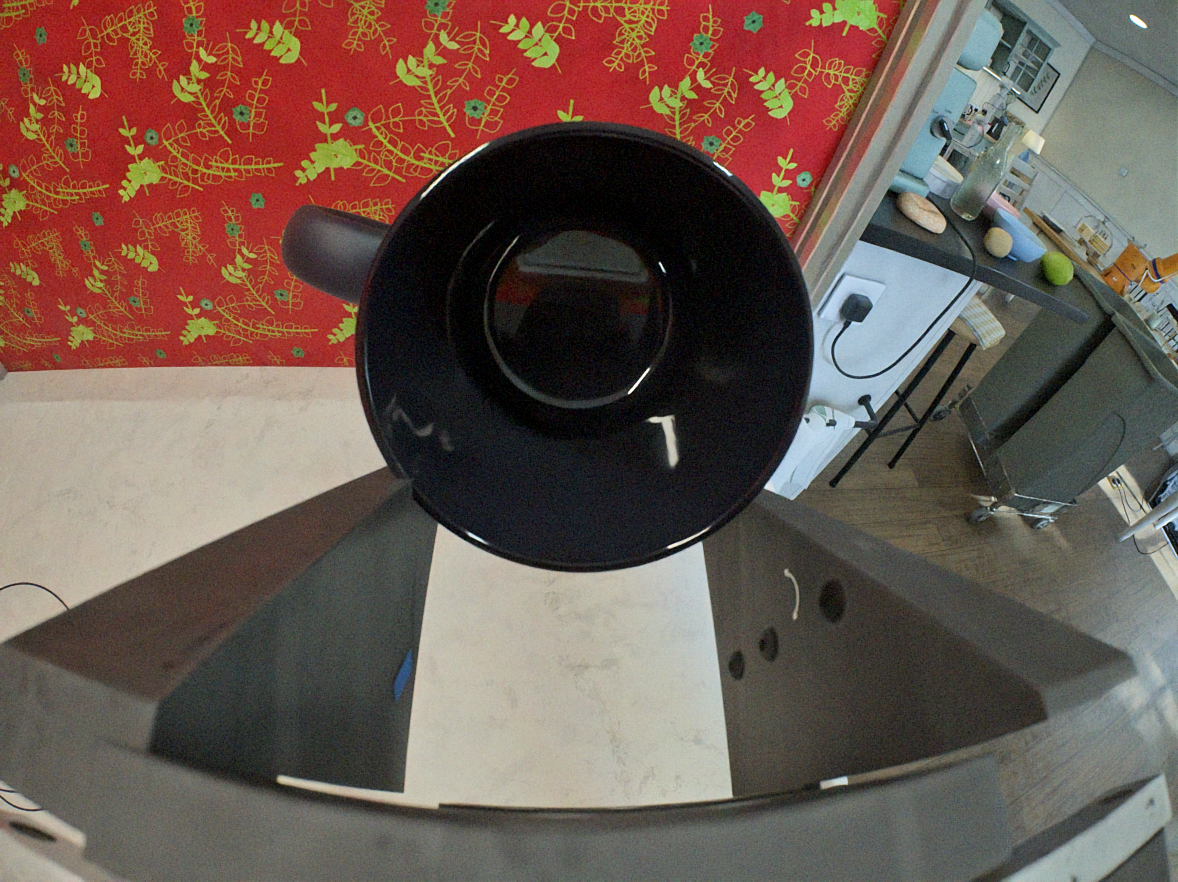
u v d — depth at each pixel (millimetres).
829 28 267
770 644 76
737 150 357
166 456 403
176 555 355
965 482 1669
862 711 51
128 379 439
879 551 65
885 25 259
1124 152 2612
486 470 116
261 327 446
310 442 452
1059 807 944
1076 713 1151
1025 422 1499
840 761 53
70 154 237
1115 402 1007
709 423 122
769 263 83
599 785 335
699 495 103
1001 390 1498
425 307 109
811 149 355
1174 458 2558
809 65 294
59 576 303
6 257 278
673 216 115
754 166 369
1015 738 1082
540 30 269
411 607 89
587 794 329
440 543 425
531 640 393
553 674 380
